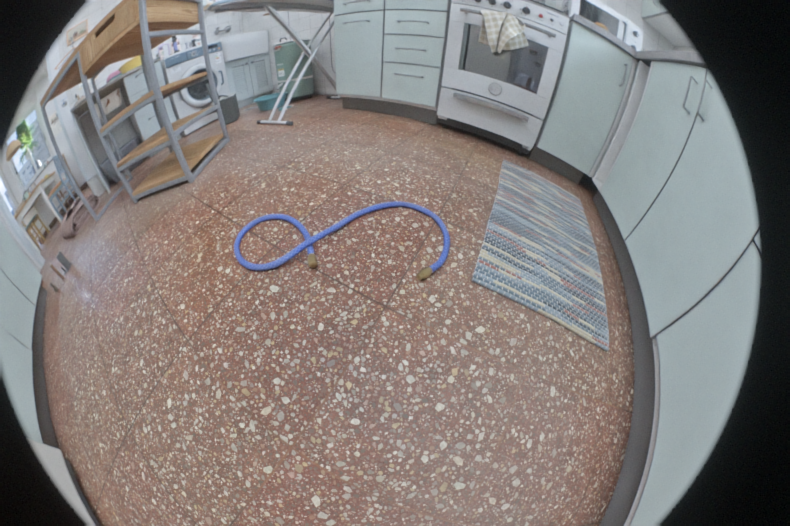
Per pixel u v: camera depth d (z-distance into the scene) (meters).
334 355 0.353
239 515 0.148
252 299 0.412
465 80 0.788
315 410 0.293
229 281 0.435
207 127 1.402
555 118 0.682
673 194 0.186
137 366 0.275
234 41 1.118
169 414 0.237
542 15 0.318
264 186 0.669
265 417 0.276
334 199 0.616
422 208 0.577
